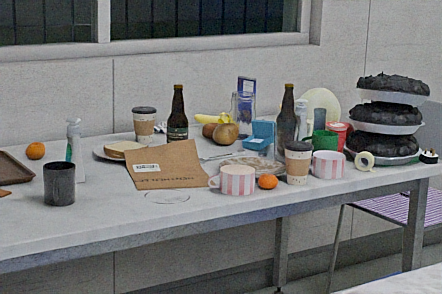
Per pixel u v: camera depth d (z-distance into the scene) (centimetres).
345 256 343.7
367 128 234.4
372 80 234.1
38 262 177.6
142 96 269.9
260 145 246.8
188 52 280.4
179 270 296.6
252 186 205.9
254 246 314.0
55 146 246.0
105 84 261.2
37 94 249.2
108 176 217.4
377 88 230.9
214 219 201.8
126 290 285.8
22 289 263.0
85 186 208.3
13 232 175.2
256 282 319.1
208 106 285.7
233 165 210.6
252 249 313.8
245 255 312.6
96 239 179.9
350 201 227.1
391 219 275.6
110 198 199.5
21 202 194.6
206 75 282.0
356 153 235.7
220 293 310.2
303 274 332.5
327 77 313.2
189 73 277.9
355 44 317.0
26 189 204.5
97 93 260.4
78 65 254.4
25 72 245.3
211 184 211.7
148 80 269.7
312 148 212.1
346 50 315.2
